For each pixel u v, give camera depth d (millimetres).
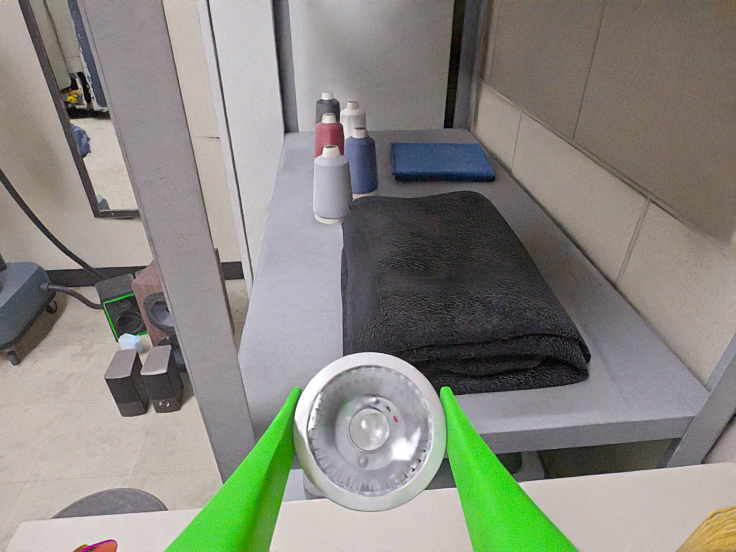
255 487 109
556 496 336
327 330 508
